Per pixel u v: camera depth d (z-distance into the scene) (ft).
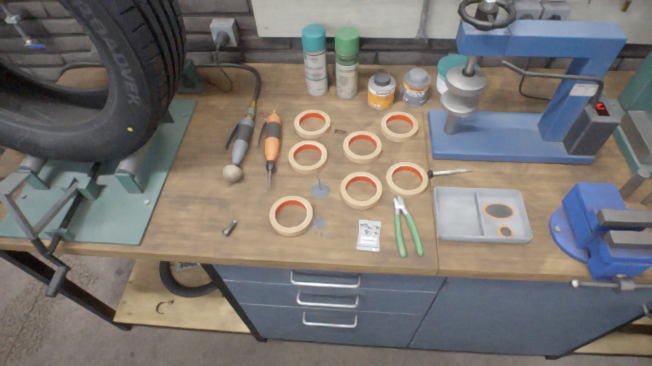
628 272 2.272
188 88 3.863
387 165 3.177
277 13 3.595
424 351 5.024
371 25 3.622
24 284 5.820
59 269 2.803
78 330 5.363
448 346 4.508
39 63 4.358
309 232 2.827
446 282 2.932
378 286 3.120
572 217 2.634
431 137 3.239
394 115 3.454
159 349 5.173
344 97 3.677
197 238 2.835
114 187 3.117
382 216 2.883
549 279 2.622
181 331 5.310
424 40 3.773
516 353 4.574
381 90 3.393
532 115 3.322
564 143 3.079
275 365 4.998
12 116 2.719
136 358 5.110
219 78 3.969
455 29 3.584
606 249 2.213
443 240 2.725
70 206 2.916
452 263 2.632
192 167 3.253
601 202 2.493
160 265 5.327
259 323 4.299
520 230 2.746
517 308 3.309
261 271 3.052
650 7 3.234
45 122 2.779
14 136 2.768
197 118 3.617
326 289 3.264
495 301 3.208
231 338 5.229
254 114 3.530
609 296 2.961
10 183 2.349
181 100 3.735
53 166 3.287
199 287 5.110
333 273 2.971
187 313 4.941
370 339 4.494
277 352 5.096
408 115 3.437
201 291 5.069
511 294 3.058
